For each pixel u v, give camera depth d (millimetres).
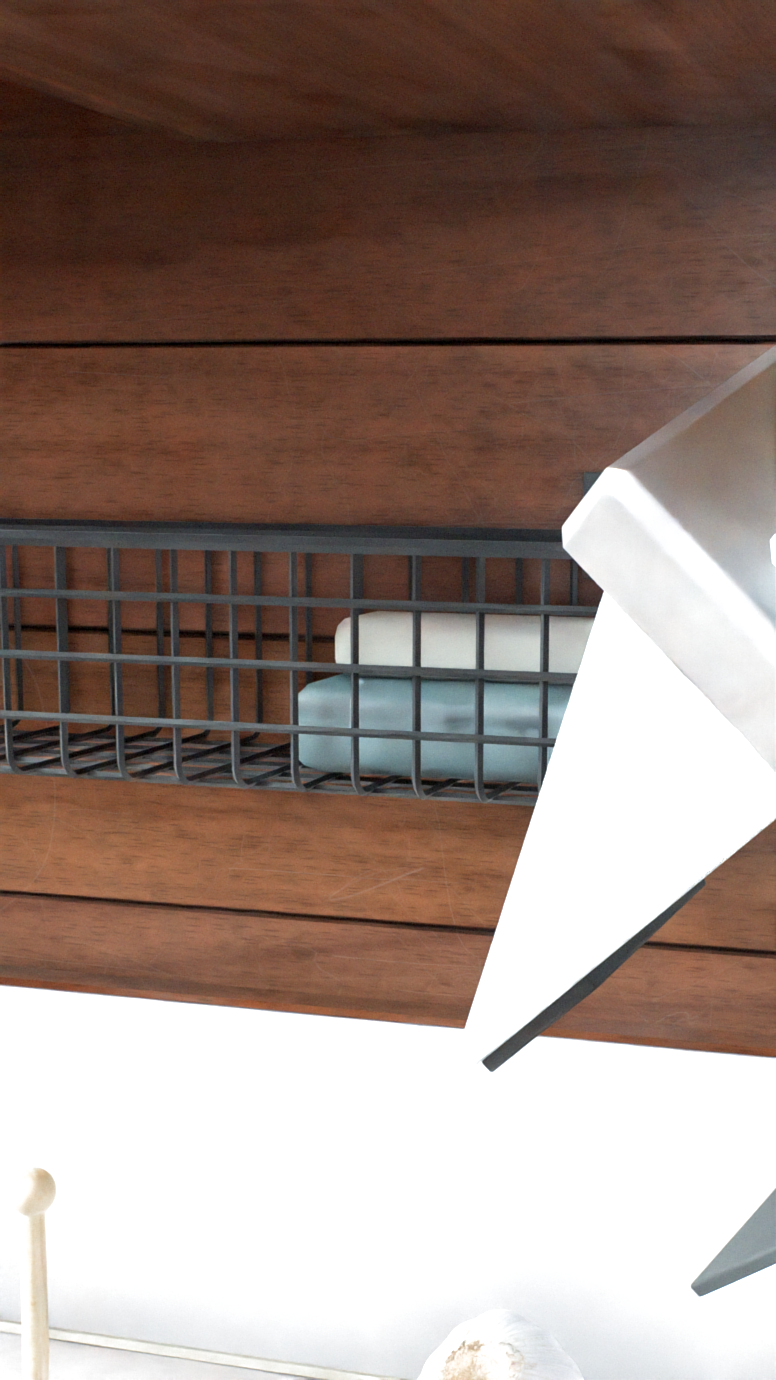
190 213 585
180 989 622
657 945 588
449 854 600
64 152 592
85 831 634
